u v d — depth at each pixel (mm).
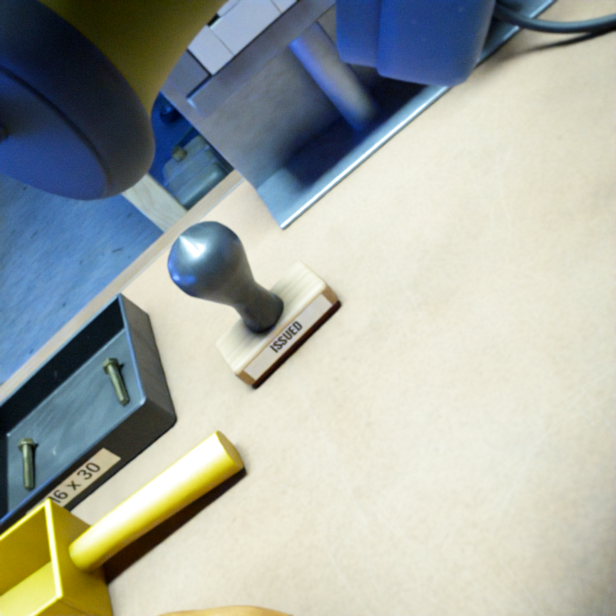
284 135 392
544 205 266
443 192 308
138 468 346
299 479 276
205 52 307
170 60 50
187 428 338
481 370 247
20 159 53
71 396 418
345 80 350
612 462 198
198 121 375
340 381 289
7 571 339
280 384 312
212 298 289
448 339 264
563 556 194
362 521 246
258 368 313
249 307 302
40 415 431
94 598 298
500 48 336
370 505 248
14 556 335
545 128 287
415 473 243
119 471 355
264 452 296
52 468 390
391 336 284
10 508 397
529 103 302
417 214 312
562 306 238
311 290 305
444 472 235
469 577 209
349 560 241
